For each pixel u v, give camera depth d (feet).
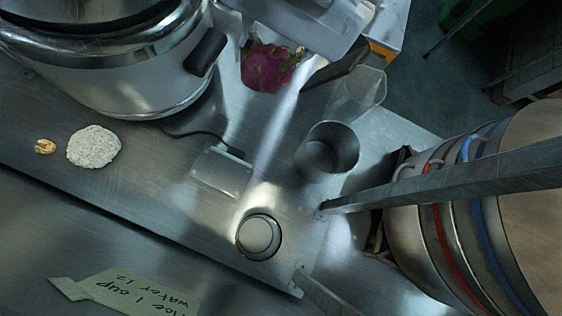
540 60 5.089
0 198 0.921
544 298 1.055
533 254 1.068
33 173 1.437
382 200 0.971
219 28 1.994
